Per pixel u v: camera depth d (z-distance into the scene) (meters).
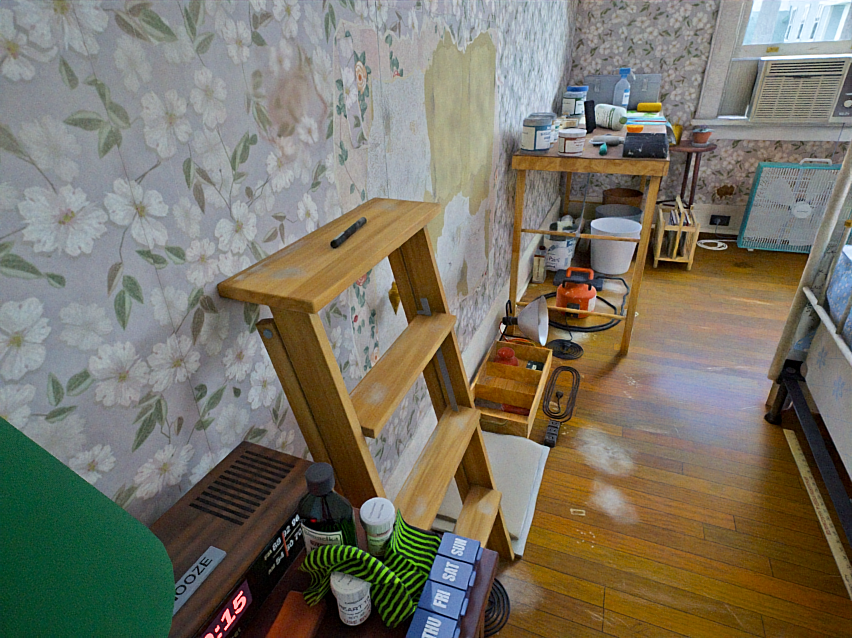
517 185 2.032
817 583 1.238
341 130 0.868
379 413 0.750
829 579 1.247
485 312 2.091
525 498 1.435
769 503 1.448
